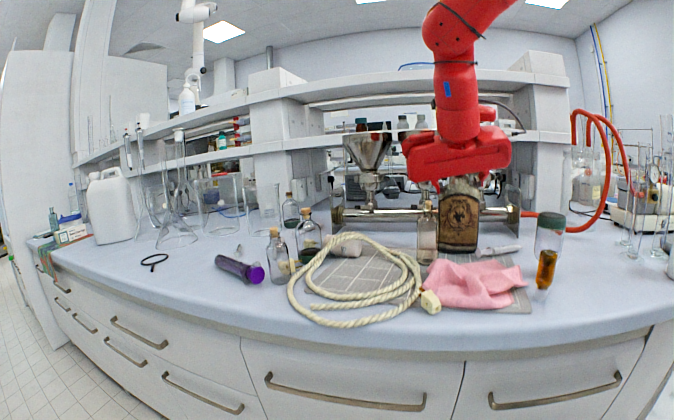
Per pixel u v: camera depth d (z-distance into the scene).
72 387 0.872
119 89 1.781
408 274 0.472
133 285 0.483
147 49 3.145
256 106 0.924
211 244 0.735
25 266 0.990
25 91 0.827
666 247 0.332
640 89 1.693
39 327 1.302
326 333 0.360
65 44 1.367
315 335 0.366
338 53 4.184
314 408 0.468
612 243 0.464
